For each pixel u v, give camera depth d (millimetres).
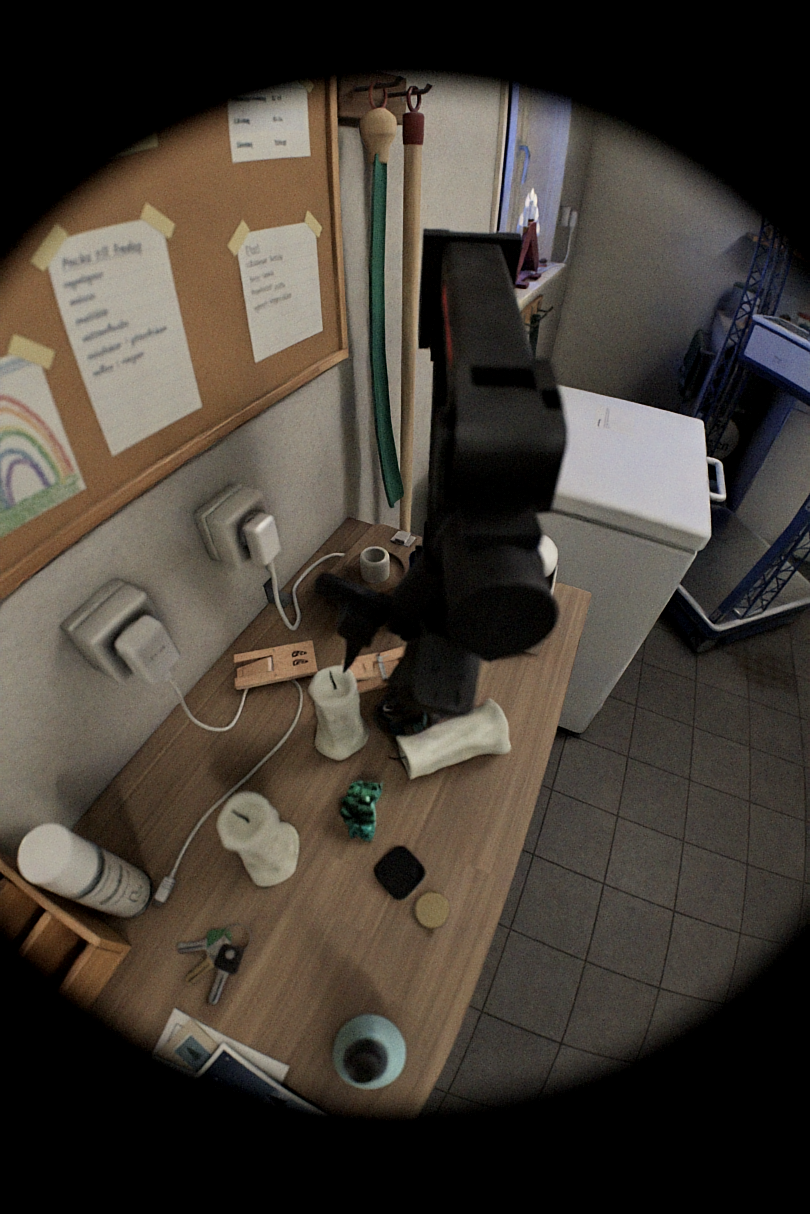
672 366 2153
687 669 1612
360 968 366
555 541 973
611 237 1897
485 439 244
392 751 506
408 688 283
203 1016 332
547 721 534
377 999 349
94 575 385
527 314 1486
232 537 474
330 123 406
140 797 462
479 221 892
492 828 451
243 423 471
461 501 280
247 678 545
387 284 662
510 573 240
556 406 253
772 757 1369
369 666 572
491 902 404
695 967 980
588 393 1223
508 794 475
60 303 268
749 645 1688
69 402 303
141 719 494
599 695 1239
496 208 922
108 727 451
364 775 487
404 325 655
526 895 1124
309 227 455
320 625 629
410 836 445
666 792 1305
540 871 1164
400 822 454
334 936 383
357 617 343
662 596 944
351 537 759
